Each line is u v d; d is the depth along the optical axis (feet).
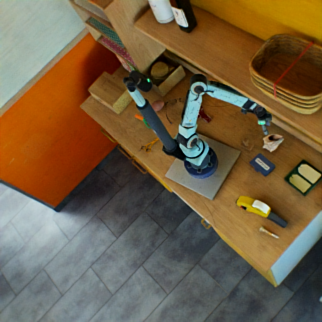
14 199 10.938
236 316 7.814
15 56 6.786
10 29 6.436
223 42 4.692
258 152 6.022
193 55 4.753
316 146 5.632
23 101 7.456
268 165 5.826
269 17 4.089
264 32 4.390
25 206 10.707
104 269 9.157
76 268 9.399
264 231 5.419
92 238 9.616
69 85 8.005
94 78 8.368
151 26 5.207
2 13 6.190
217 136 6.375
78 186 10.196
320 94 3.493
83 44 7.637
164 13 5.002
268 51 4.015
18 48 6.736
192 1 5.091
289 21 3.888
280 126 6.047
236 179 5.943
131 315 8.488
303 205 5.456
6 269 10.015
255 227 5.535
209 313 8.000
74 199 10.293
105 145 9.997
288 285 7.760
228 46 4.641
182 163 6.305
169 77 6.859
